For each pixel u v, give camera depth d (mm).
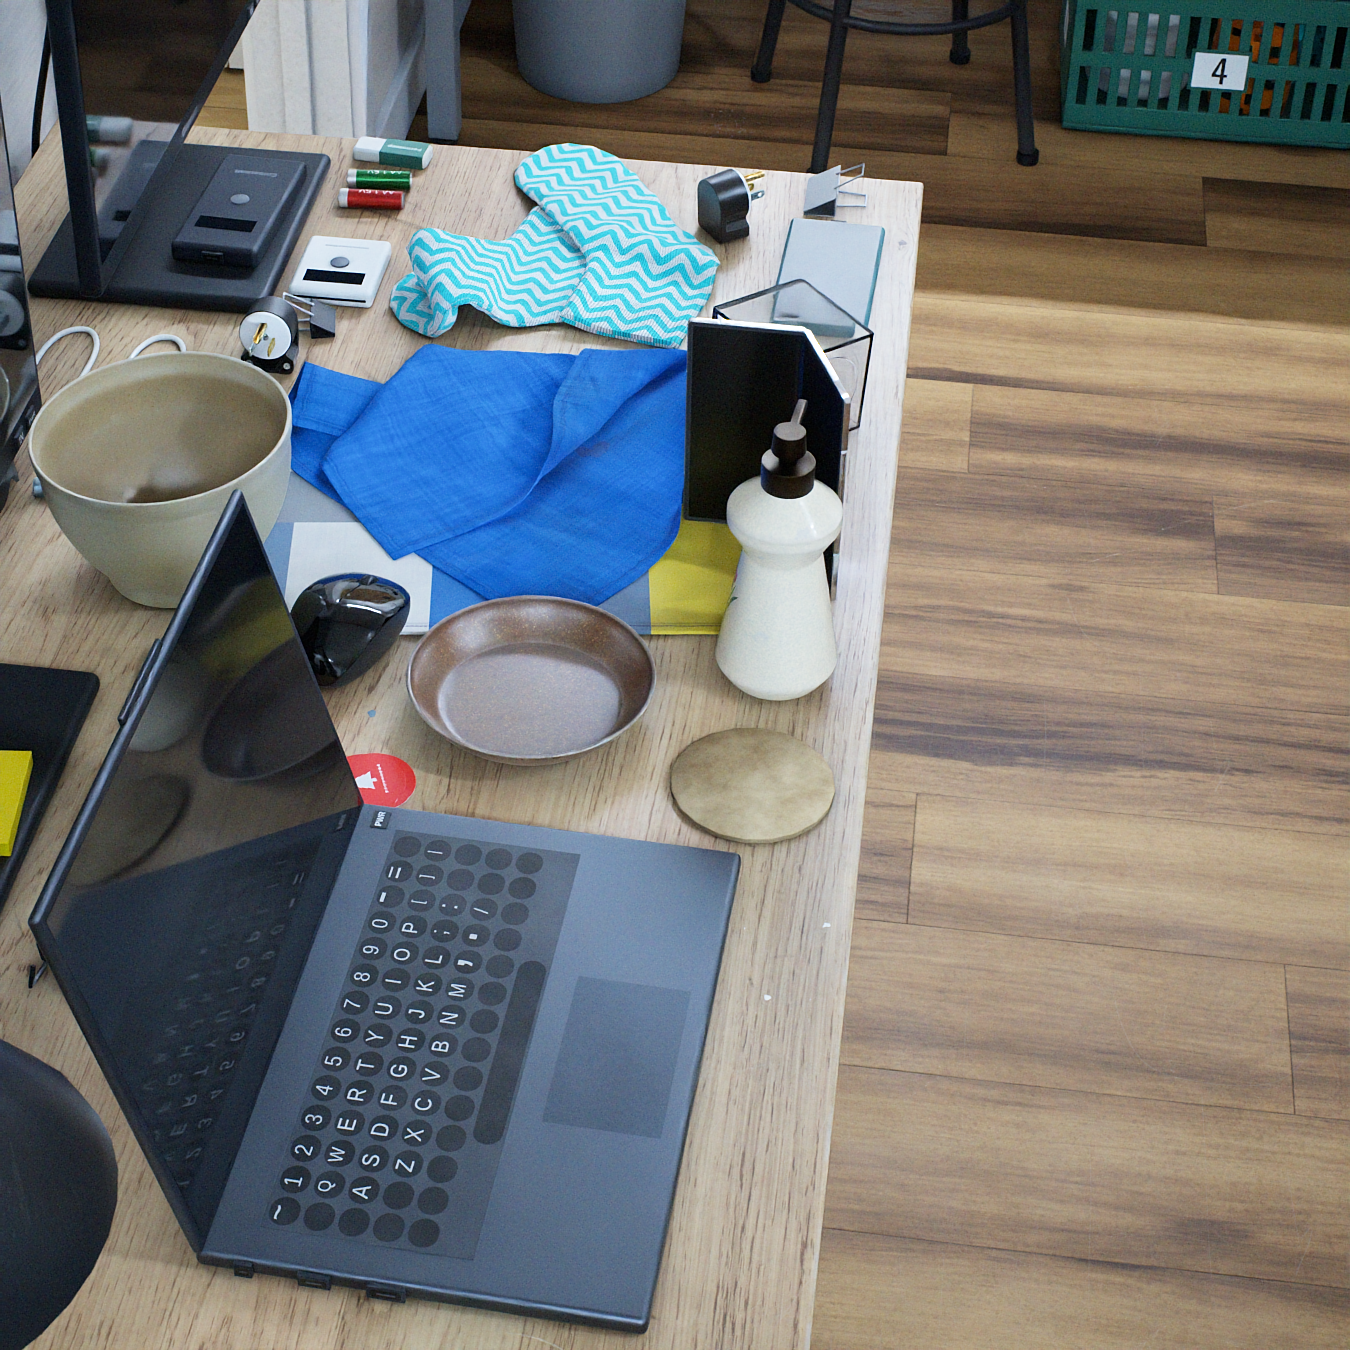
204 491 1749
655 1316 1272
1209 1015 2415
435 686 1620
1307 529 2982
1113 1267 2198
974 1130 2313
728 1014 1423
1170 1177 2271
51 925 1178
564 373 1869
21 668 1623
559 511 1761
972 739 2709
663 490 1779
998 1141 2303
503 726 1596
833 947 1461
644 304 1951
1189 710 2743
